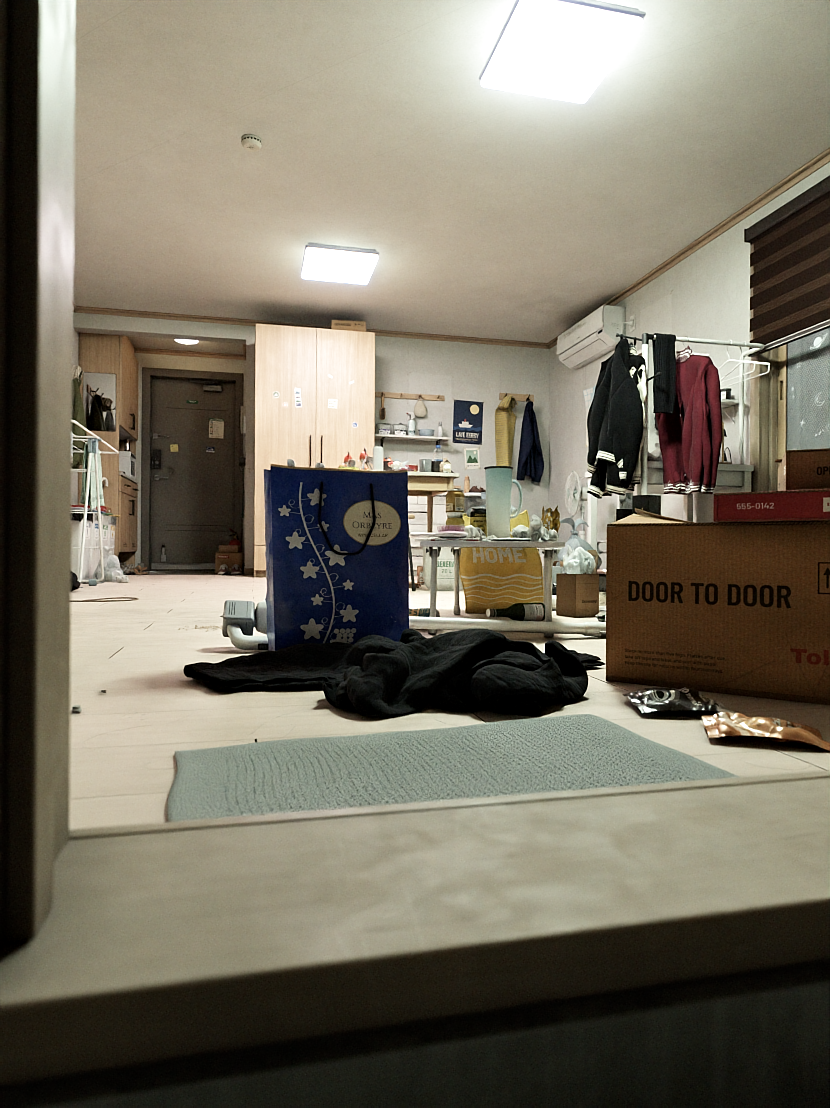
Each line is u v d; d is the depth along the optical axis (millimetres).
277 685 1207
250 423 6345
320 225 4455
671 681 1259
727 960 314
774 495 1137
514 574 2666
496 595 2676
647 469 3958
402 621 1572
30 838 287
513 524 2650
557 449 6814
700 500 4632
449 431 6773
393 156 3665
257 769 770
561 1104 285
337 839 391
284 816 424
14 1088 249
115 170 3820
